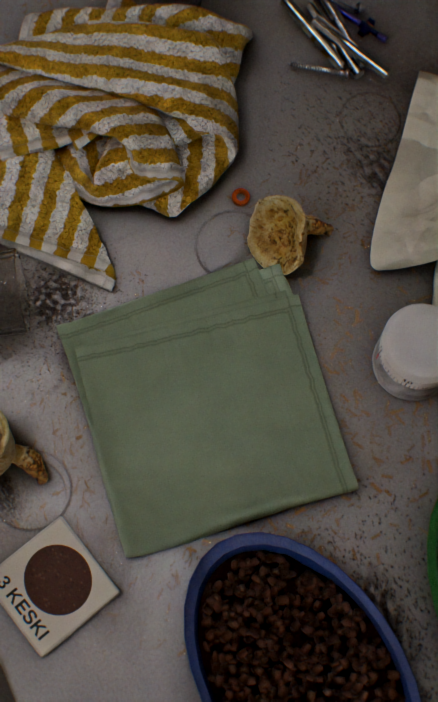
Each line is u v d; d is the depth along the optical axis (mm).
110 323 872
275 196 859
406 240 870
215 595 781
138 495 829
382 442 851
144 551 816
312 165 922
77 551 813
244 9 967
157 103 873
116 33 892
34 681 790
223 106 887
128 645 800
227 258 894
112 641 800
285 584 786
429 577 790
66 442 844
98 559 818
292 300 880
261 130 931
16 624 798
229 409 850
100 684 791
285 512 832
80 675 792
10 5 962
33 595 803
